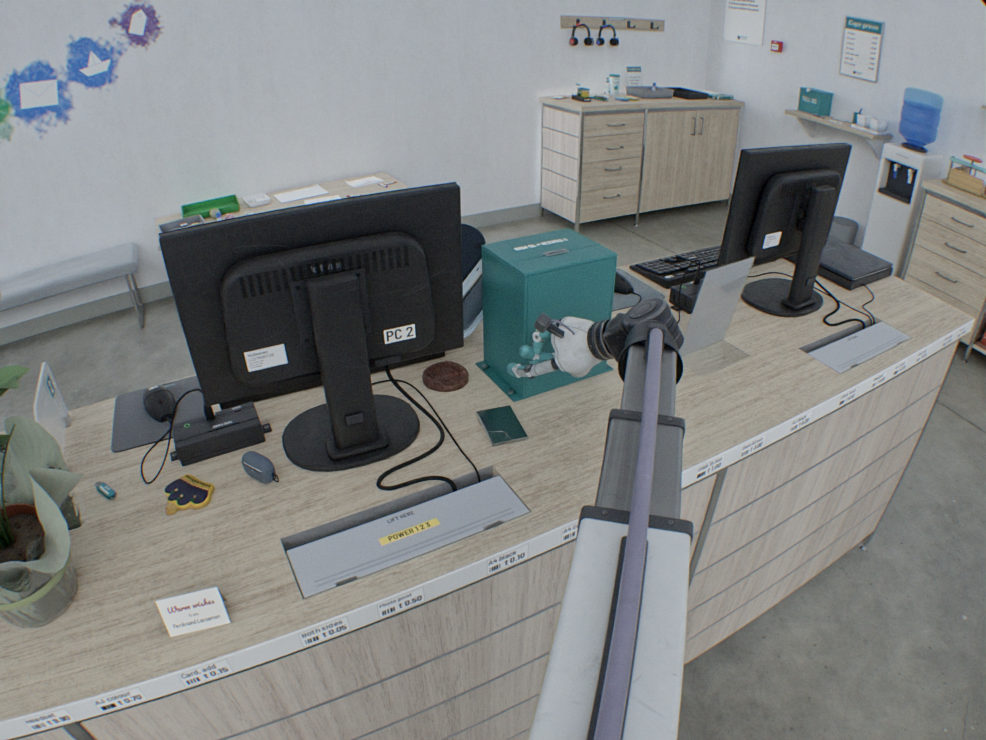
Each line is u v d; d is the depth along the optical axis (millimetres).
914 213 3351
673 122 4293
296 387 1165
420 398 1149
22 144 2866
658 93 4285
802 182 1276
